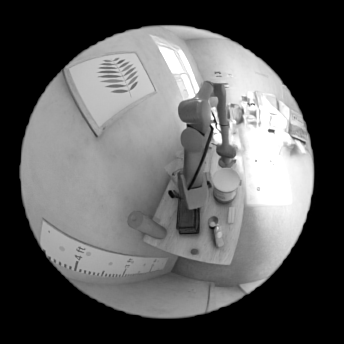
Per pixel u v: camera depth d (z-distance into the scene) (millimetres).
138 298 229
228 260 295
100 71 210
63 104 156
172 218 544
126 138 419
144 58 380
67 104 170
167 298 297
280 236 554
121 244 401
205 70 1737
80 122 237
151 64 447
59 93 119
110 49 173
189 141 268
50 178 167
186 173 337
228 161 593
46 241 89
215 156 712
